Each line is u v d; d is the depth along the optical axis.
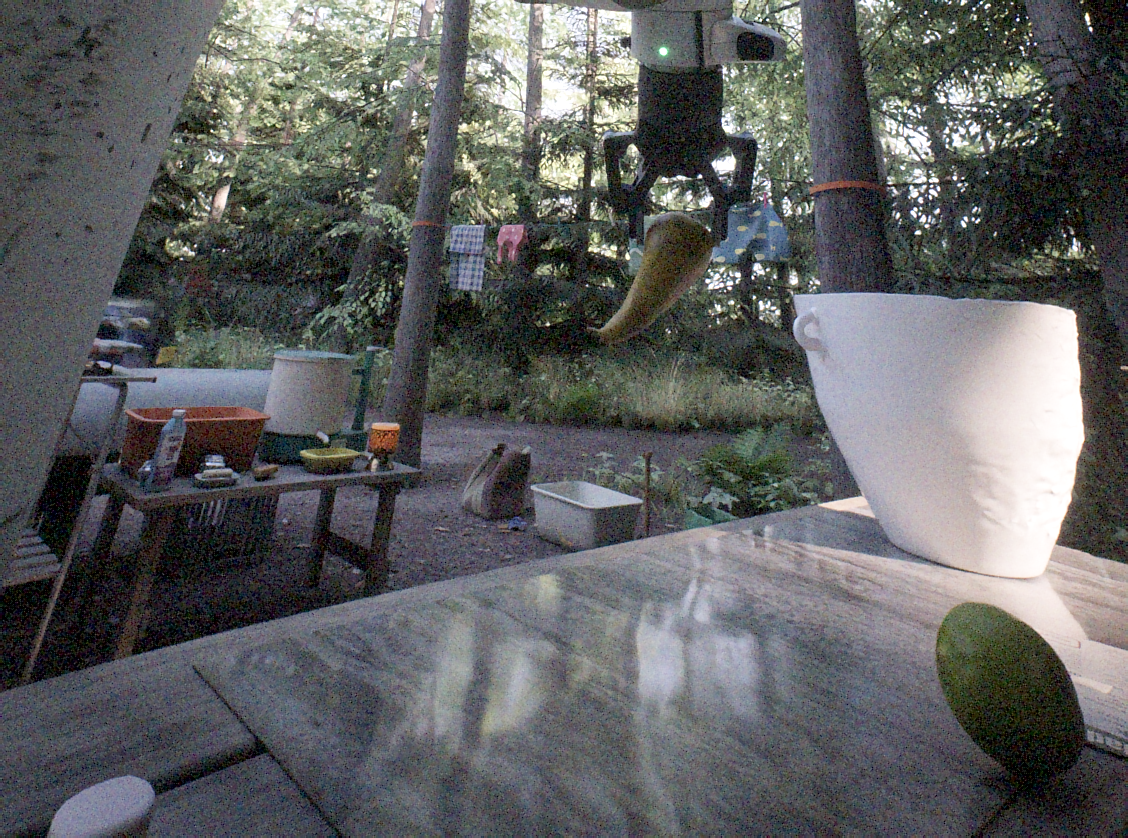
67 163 0.090
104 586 2.190
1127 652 0.551
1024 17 5.895
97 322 0.106
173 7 0.107
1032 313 0.727
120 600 2.081
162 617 2.317
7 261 0.083
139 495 2.009
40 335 0.089
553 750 0.347
